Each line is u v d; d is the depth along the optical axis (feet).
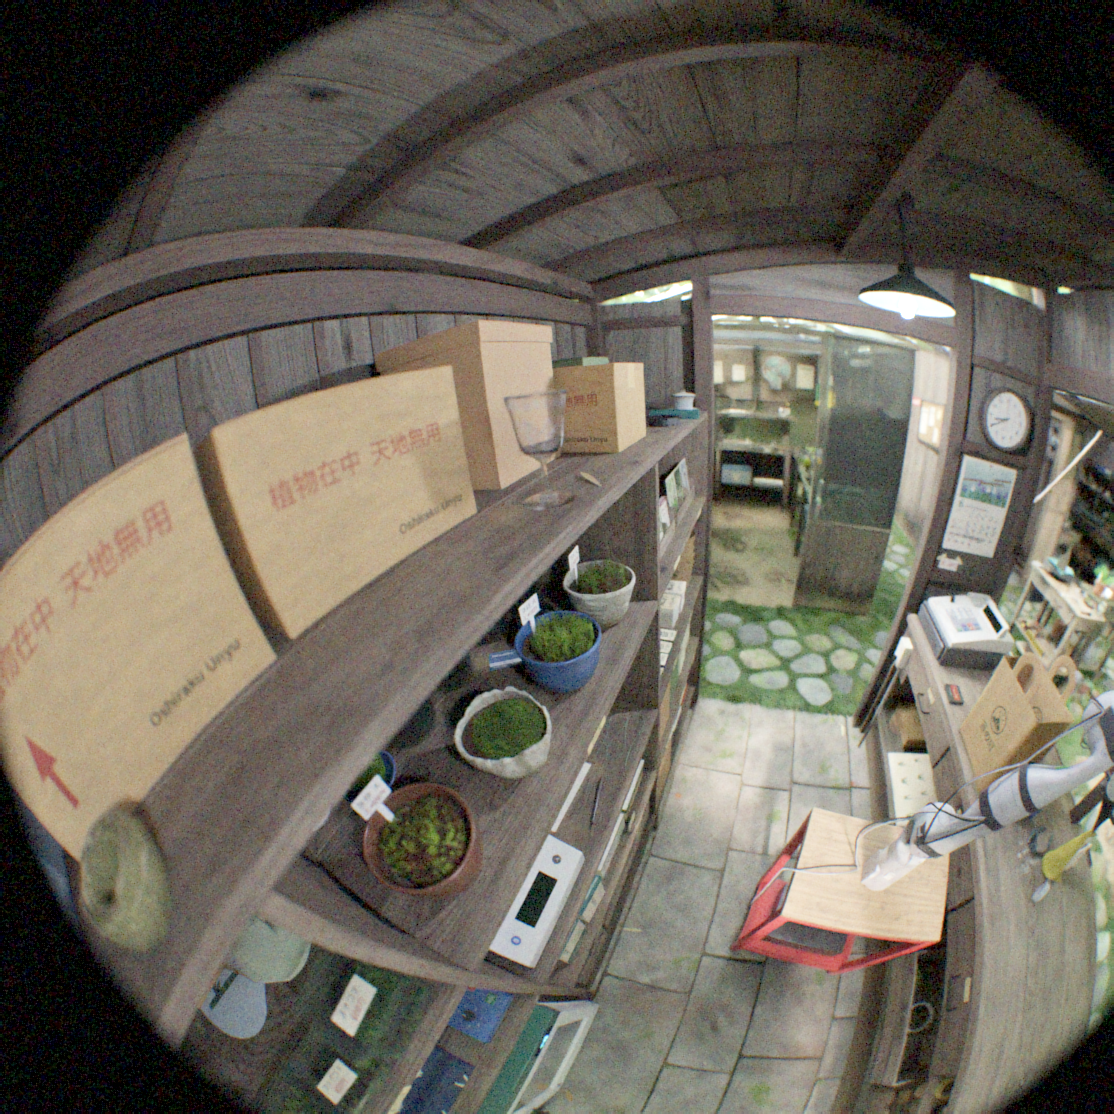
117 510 0.323
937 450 10.220
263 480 0.738
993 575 4.245
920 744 4.871
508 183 1.533
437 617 0.971
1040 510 9.139
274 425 0.726
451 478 1.460
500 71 0.483
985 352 2.867
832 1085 1.378
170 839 0.300
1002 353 2.742
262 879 0.353
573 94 0.688
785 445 15.257
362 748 0.631
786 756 6.135
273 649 0.862
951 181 1.026
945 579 4.546
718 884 4.386
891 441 6.904
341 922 0.529
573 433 2.479
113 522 0.317
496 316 2.810
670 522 3.983
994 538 4.005
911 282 1.625
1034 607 8.591
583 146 1.276
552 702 2.165
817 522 8.508
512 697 1.900
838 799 5.237
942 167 0.829
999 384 2.983
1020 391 2.863
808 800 5.335
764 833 4.980
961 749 2.859
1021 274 1.882
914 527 12.663
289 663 0.811
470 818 1.232
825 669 7.825
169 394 0.737
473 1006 1.330
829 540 8.608
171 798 0.381
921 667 4.216
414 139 0.783
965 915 1.644
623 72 0.558
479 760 1.510
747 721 6.908
